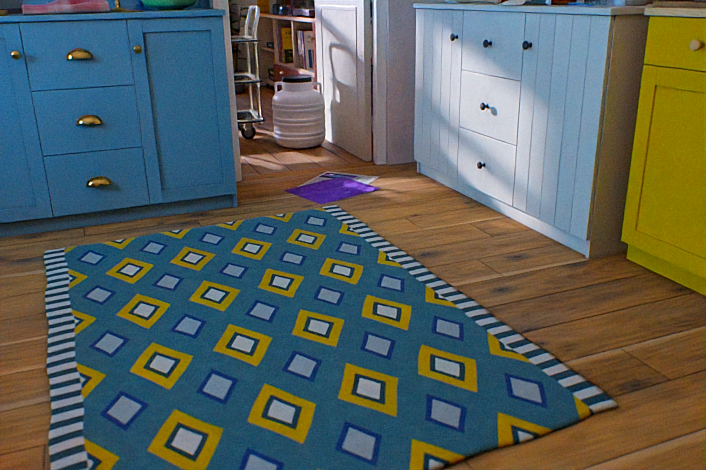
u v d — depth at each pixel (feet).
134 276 7.778
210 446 4.845
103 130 9.126
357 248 8.487
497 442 4.806
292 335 6.381
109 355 6.089
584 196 7.891
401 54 11.952
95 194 9.350
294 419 5.132
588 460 4.659
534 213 8.847
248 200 10.586
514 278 7.579
